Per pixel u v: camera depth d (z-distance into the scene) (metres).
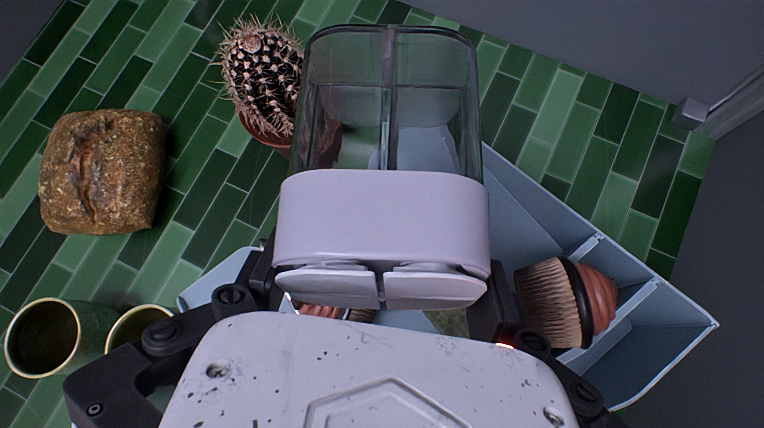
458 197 0.153
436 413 0.106
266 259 0.164
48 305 0.492
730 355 0.388
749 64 0.500
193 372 0.107
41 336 0.509
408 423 0.104
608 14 0.524
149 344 0.133
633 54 0.561
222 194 0.603
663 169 0.585
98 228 0.549
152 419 0.116
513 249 0.438
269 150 0.616
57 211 0.538
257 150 0.617
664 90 0.592
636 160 0.589
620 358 0.375
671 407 0.435
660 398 0.459
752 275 0.406
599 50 0.580
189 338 0.137
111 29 0.678
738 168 0.507
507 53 0.638
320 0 0.675
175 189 0.607
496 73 0.631
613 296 0.299
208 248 0.584
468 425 0.106
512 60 0.635
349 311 0.369
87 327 0.477
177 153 0.621
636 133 0.599
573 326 0.287
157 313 0.507
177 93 0.645
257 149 0.617
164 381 0.137
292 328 0.122
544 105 0.615
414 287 0.161
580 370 0.407
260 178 0.606
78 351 0.466
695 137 0.594
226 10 0.678
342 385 0.108
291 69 0.449
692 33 0.497
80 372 0.124
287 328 0.121
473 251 0.150
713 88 0.553
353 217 0.149
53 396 0.546
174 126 0.632
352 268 0.152
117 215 0.541
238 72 0.440
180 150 0.622
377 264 0.165
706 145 0.590
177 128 0.631
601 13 0.527
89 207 0.535
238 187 0.604
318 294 0.182
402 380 0.113
